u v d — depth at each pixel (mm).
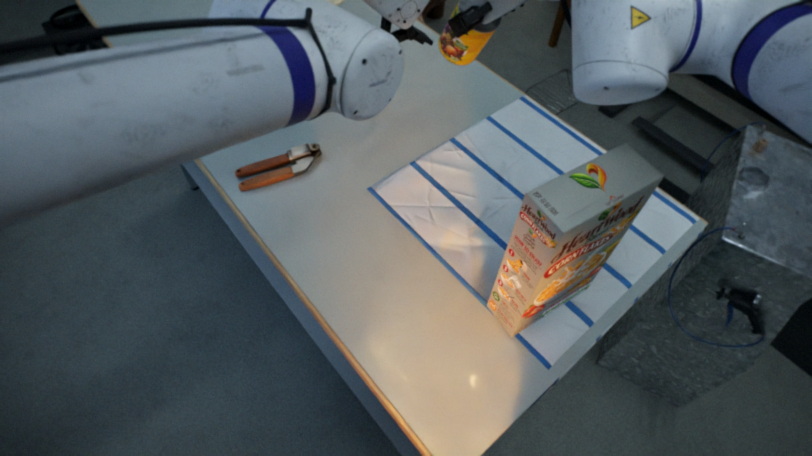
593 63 494
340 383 1640
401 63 513
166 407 1565
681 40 487
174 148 353
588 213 573
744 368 1307
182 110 345
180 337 1710
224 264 1896
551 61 2790
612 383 1678
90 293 1794
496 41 2885
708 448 1558
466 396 752
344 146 1064
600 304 855
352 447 1521
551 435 1567
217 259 1908
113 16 1334
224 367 1654
